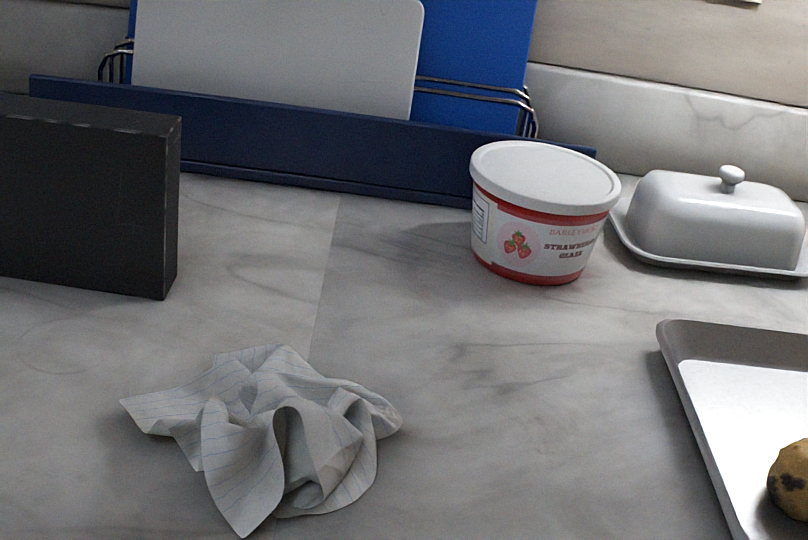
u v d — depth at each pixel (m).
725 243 0.795
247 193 0.815
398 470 0.533
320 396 0.540
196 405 0.549
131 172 0.603
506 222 0.716
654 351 0.681
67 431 0.521
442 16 0.871
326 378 0.541
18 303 0.623
